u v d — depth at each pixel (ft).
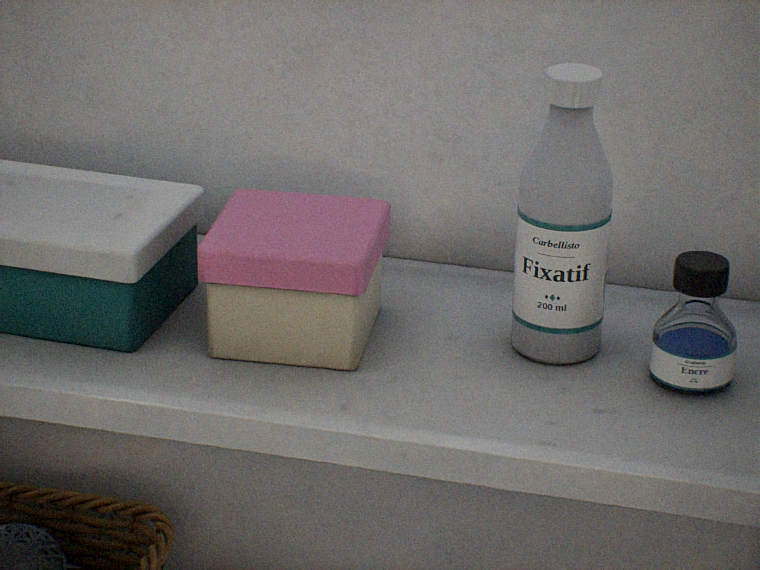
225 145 3.864
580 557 4.052
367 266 3.309
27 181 3.636
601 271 3.369
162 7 3.773
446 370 3.393
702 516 3.065
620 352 3.475
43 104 3.934
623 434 3.185
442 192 3.781
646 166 3.647
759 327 3.586
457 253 3.829
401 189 3.802
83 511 4.347
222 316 3.374
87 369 3.370
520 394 3.312
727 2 3.476
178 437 3.268
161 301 3.524
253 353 3.396
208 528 4.276
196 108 3.846
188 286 3.656
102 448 4.260
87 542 4.202
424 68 3.682
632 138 3.631
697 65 3.539
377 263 3.522
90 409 3.292
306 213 3.472
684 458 3.114
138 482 4.273
